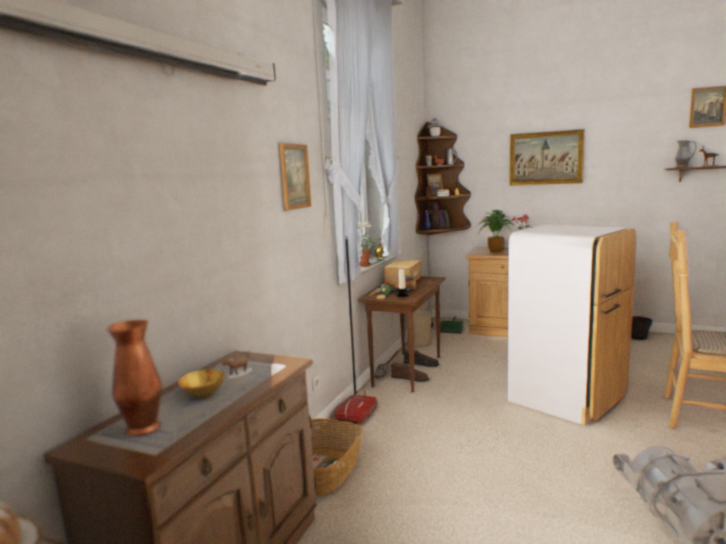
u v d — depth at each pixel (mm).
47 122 1488
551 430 2954
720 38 3908
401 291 3477
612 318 2983
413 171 4616
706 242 4218
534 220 4711
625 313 3125
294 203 2730
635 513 2234
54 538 1554
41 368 1498
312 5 2859
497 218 4528
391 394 3526
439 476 2569
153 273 1874
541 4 4329
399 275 3512
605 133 4341
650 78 4136
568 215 4588
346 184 3156
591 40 4241
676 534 1967
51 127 1499
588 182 4470
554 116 4467
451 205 4965
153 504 1393
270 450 1910
